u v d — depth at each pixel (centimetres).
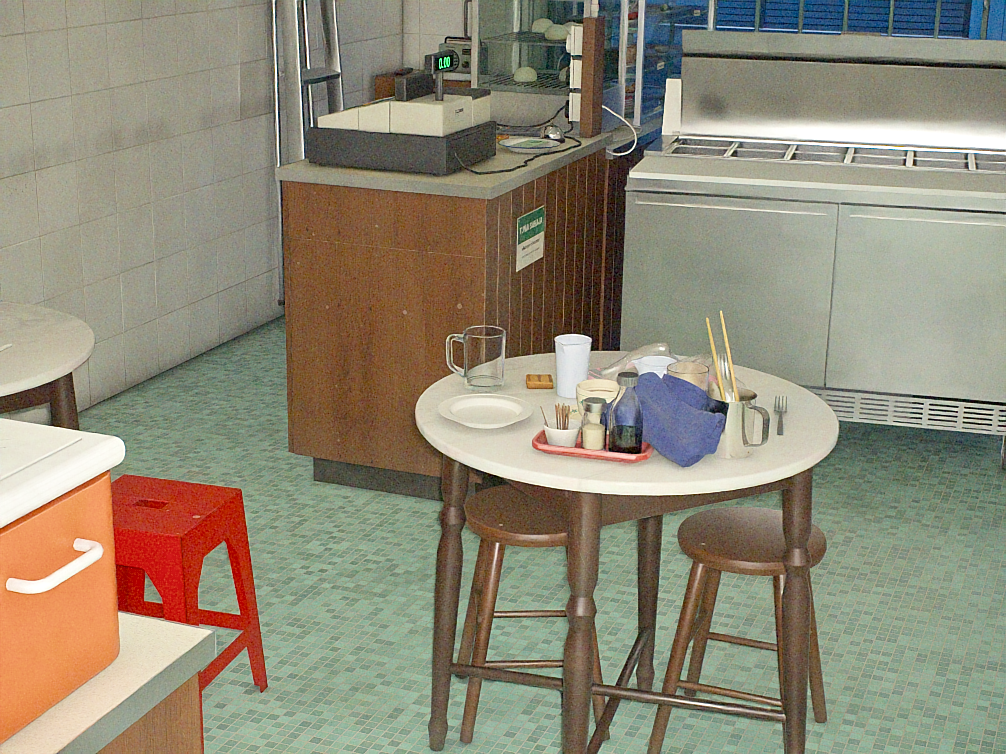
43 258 497.8
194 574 316.4
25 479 149.9
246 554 338.3
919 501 461.8
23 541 148.7
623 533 435.5
